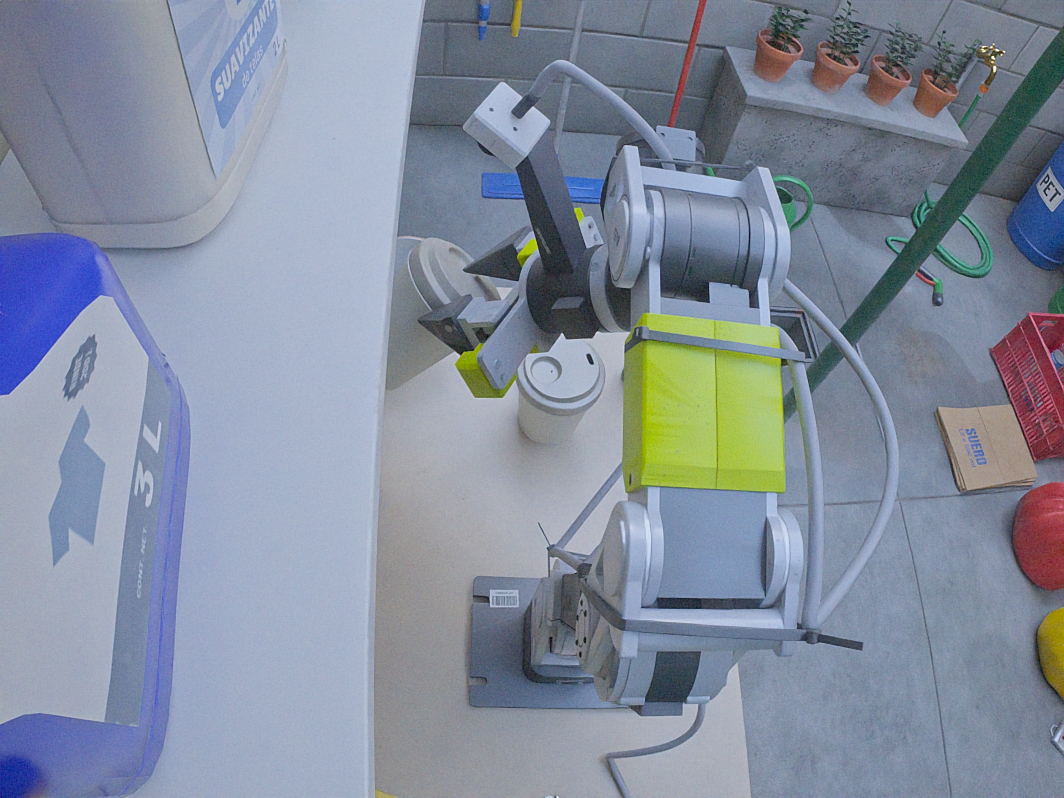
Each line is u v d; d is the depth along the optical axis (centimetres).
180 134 21.1
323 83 31.8
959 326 213.3
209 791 16.6
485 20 185.0
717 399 29.1
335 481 21.9
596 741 60.1
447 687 61.1
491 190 211.3
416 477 71.0
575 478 73.2
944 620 160.1
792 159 212.9
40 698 10.5
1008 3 174.7
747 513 28.3
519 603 65.0
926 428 189.9
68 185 21.4
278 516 21.1
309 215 27.3
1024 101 68.2
